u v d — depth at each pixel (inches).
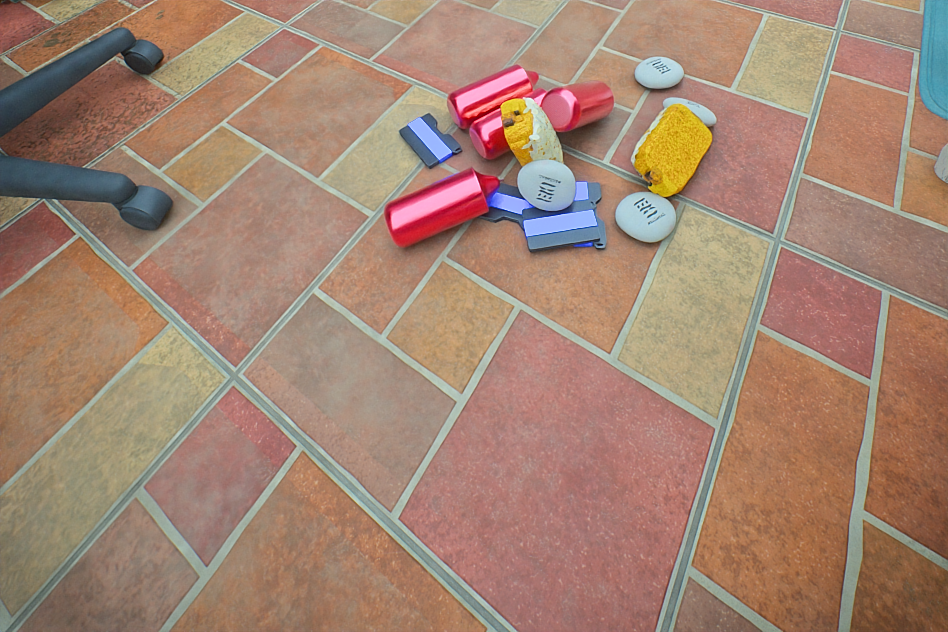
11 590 17.78
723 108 30.80
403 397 21.10
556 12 38.96
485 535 17.85
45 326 24.43
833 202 25.84
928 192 25.83
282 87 35.19
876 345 21.15
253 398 21.58
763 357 21.12
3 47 41.19
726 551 17.09
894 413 19.43
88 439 20.90
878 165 27.17
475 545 17.68
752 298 22.82
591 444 19.47
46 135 33.64
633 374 21.08
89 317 24.57
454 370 21.67
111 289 25.52
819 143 28.46
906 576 16.36
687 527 17.62
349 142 31.18
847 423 19.32
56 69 32.45
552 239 24.96
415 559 17.57
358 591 17.09
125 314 24.54
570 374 21.22
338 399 21.23
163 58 38.54
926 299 22.24
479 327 22.84
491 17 39.00
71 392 22.23
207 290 25.09
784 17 36.48
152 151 31.90
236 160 30.85
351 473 19.42
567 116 26.53
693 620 16.04
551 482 18.75
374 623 16.53
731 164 27.92
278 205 28.31
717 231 25.22
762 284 23.31
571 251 25.06
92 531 18.80
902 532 17.11
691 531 17.58
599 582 16.80
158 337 23.68
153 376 22.44
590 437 19.63
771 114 30.18
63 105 35.63
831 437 19.06
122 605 17.29
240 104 34.31
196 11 42.74
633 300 23.16
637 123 30.49
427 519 18.27
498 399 20.78
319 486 19.20
